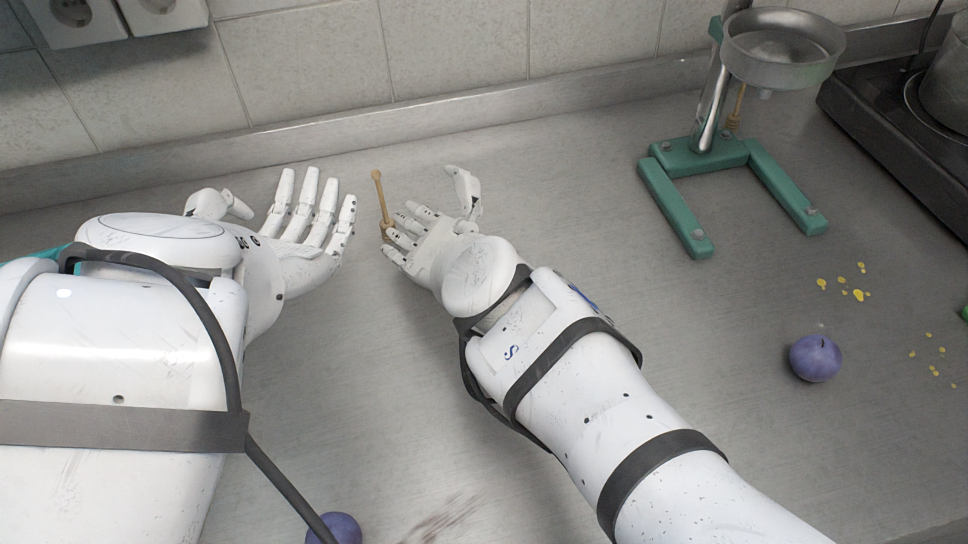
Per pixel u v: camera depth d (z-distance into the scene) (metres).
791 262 0.778
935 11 0.969
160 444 0.244
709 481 0.342
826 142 0.924
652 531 0.338
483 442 0.639
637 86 0.991
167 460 0.247
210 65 0.830
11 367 0.240
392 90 0.921
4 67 0.772
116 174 0.889
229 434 0.255
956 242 0.788
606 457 0.375
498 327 0.489
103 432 0.239
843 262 0.774
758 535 0.311
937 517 0.574
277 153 0.926
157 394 0.255
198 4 0.731
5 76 0.780
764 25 0.721
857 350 0.692
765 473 0.607
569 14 0.898
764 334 0.710
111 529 0.239
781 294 0.746
